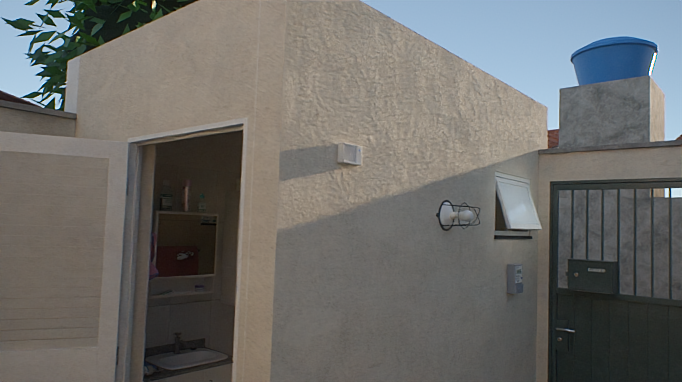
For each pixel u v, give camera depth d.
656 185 3.243
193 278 3.590
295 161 1.864
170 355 3.339
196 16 2.223
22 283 2.345
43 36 5.669
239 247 1.920
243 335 1.870
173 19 2.350
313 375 1.922
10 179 2.346
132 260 2.545
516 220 3.238
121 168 2.502
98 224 2.472
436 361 2.605
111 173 2.485
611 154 3.423
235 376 1.885
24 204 2.350
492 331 3.111
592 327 3.455
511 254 3.343
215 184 3.750
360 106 2.156
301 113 1.890
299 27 1.887
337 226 2.036
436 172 2.626
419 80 2.512
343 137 2.070
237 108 1.985
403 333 2.381
